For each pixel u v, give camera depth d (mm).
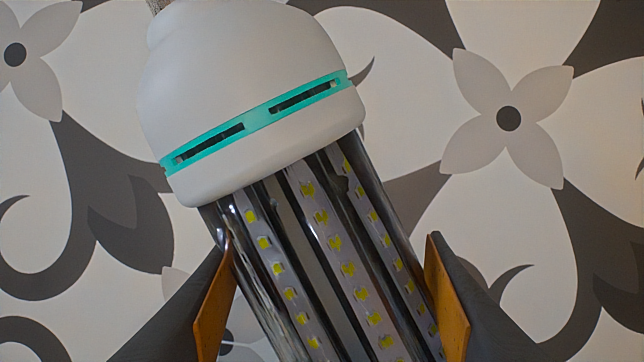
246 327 213
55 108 217
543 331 214
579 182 218
